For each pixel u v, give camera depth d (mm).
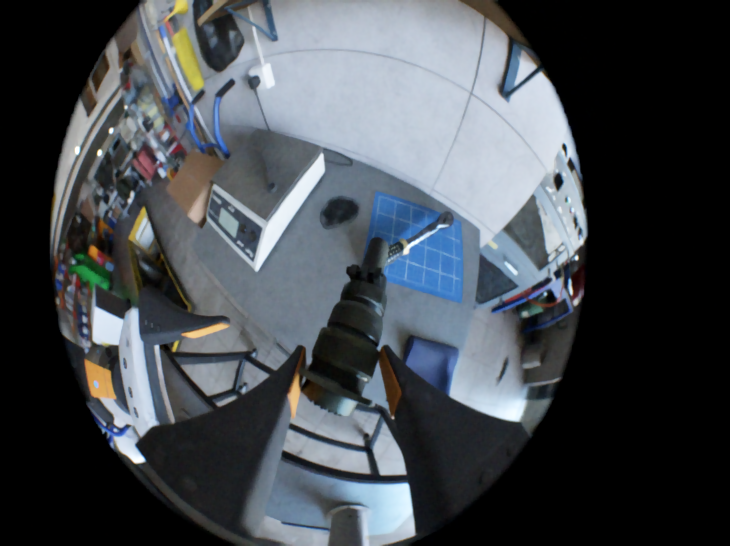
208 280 1381
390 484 159
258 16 236
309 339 349
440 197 431
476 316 934
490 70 99
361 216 449
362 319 74
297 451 761
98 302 558
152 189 2405
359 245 418
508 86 83
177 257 1547
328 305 373
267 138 491
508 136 156
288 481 196
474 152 260
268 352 1098
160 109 854
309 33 262
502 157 200
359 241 422
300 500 160
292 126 570
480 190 309
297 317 371
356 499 149
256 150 462
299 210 481
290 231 459
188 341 1161
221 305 1275
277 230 421
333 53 290
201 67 451
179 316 76
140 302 73
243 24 262
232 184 429
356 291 84
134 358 52
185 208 517
